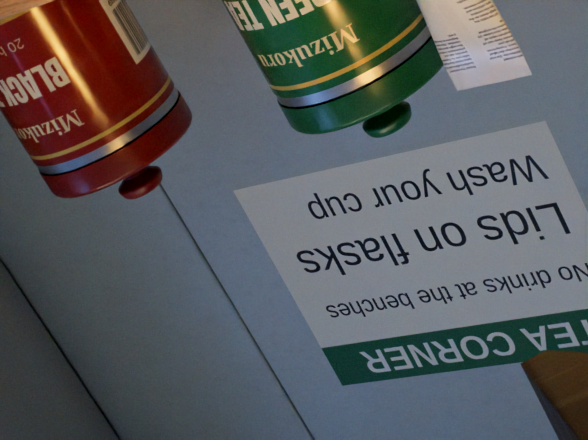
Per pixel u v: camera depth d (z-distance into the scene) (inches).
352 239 35.69
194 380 40.61
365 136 34.06
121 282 39.63
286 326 38.22
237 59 34.26
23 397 40.47
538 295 34.48
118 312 40.30
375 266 35.87
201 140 35.96
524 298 34.68
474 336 35.87
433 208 34.28
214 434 41.48
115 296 40.01
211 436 41.57
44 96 29.87
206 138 35.87
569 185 32.55
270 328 38.47
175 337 39.98
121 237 38.73
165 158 36.70
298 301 37.43
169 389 41.18
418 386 37.60
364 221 35.25
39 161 30.95
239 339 39.11
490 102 32.31
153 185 32.01
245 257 37.47
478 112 32.56
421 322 36.27
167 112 31.05
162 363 40.72
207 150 36.06
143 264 38.96
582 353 2.92
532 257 33.96
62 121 30.07
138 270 39.15
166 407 41.63
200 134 35.87
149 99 30.67
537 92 31.74
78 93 29.89
